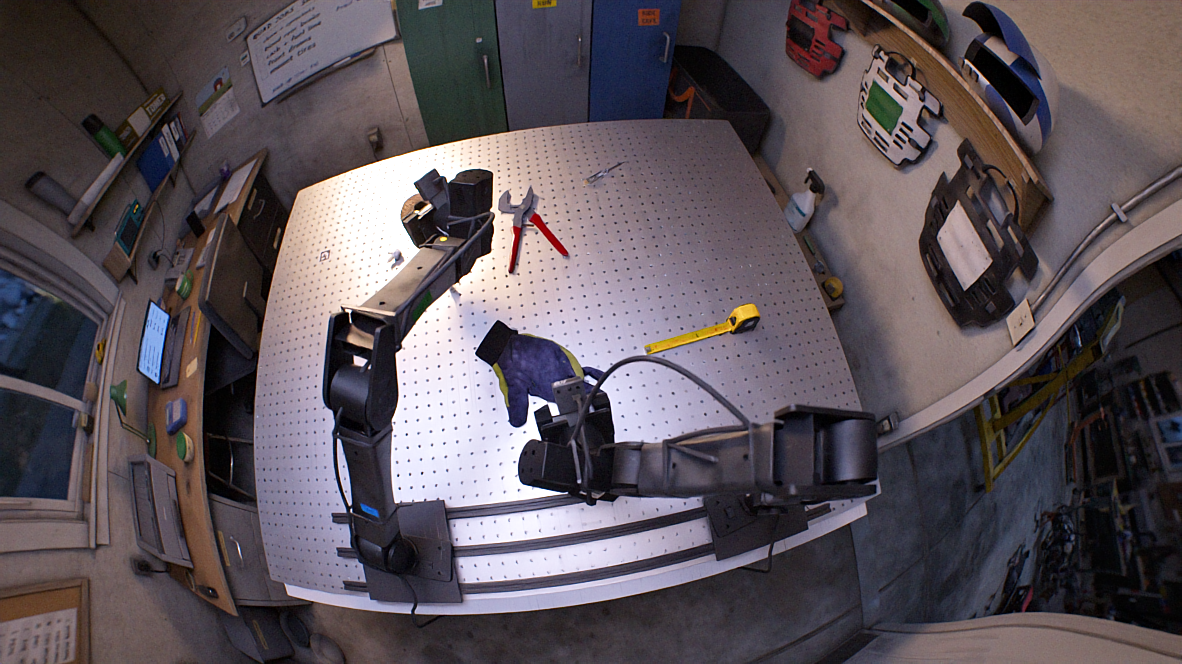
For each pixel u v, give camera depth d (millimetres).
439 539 654
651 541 694
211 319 886
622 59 1241
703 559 681
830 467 341
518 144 1060
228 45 521
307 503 675
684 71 1430
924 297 953
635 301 875
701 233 954
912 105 660
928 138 692
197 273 1024
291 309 846
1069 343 1009
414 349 818
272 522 644
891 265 1077
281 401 756
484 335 835
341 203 979
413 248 915
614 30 1112
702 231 956
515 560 672
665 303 876
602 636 1310
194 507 682
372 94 1440
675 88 1569
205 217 1156
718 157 1069
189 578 528
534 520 702
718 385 811
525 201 957
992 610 992
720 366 826
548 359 800
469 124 1364
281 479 687
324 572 621
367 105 1485
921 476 1546
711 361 830
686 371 400
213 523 766
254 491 1404
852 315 1344
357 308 428
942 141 659
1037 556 1020
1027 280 470
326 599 598
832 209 1306
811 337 860
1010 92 213
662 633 1316
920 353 1012
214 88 700
